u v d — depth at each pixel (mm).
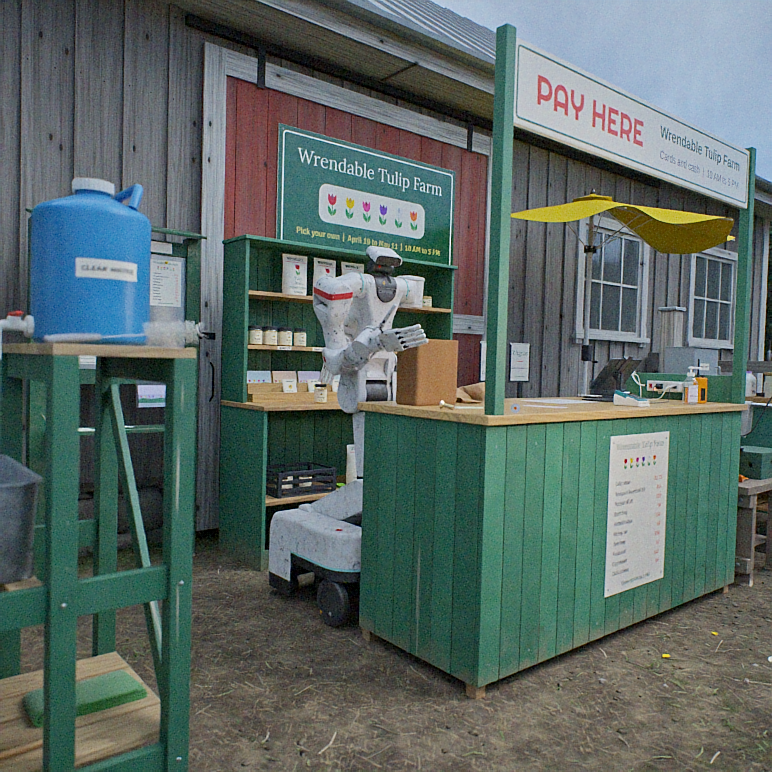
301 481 3532
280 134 4089
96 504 1880
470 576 2123
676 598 2873
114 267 1510
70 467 1329
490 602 2124
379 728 1952
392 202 4659
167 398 1480
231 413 3586
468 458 2129
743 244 3127
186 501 1483
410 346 2342
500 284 2060
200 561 3486
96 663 1829
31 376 1495
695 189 2808
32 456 3068
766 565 3619
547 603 2309
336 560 2648
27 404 3083
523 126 2115
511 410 2204
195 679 2217
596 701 2143
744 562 3287
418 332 2296
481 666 2110
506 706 2097
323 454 4108
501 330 2072
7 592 1294
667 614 2915
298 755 1809
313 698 2114
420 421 2302
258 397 3571
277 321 3868
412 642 2335
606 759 1829
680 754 1862
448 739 1905
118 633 2564
